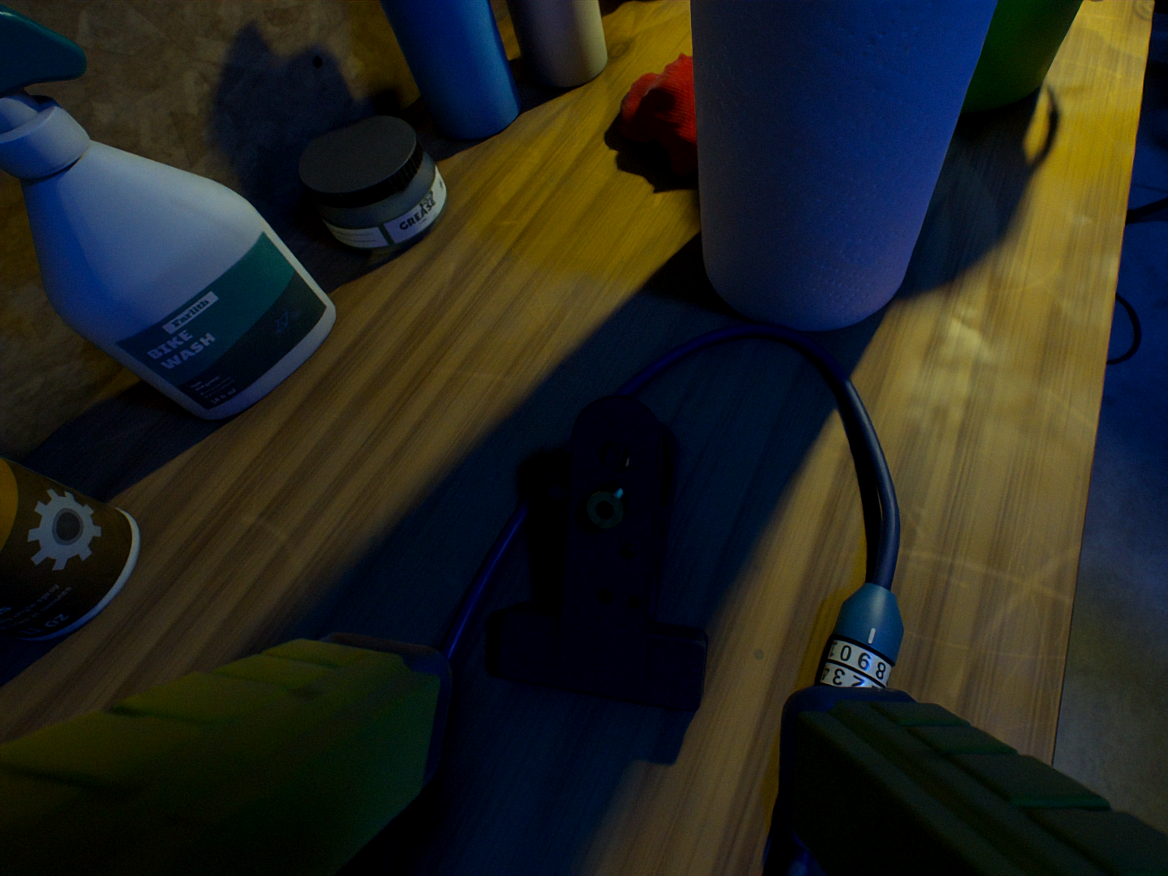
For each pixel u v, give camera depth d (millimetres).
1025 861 53
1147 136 1671
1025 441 346
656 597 304
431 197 461
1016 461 340
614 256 447
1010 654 289
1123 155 464
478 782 277
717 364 390
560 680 282
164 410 402
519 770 279
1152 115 1715
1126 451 1194
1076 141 477
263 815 51
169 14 395
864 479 341
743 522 333
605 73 575
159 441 390
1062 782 66
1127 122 484
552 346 407
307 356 415
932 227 439
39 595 304
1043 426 350
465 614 310
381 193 429
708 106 308
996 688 282
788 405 370
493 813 271
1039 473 335
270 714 63
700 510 338
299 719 63
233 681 68
